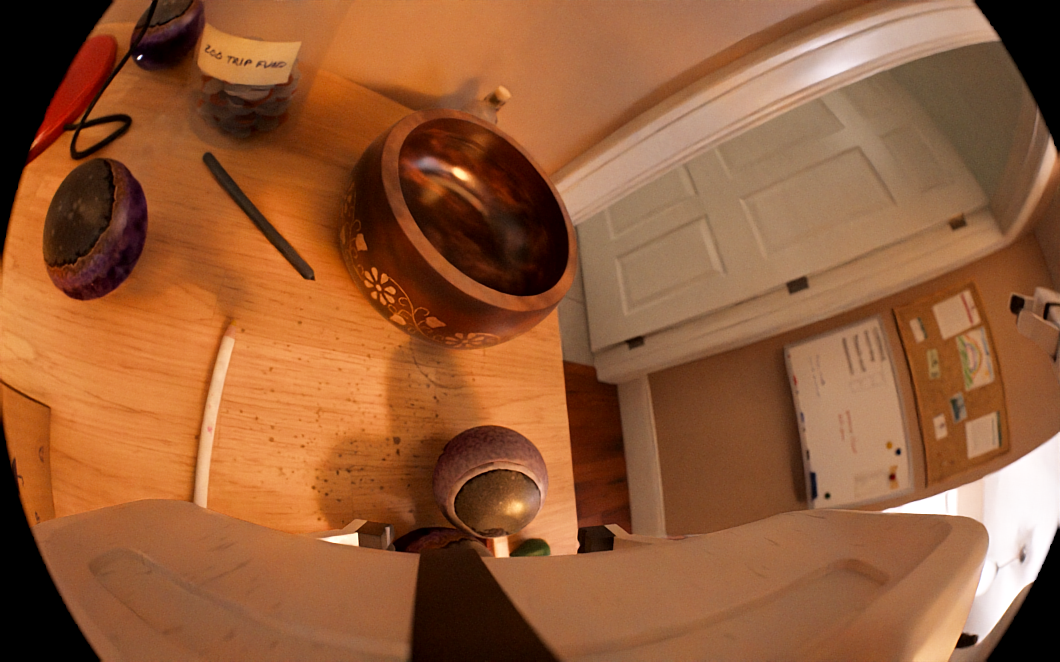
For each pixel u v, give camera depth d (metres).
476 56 0.274
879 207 0.843
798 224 1.097
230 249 0.165
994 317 0.541
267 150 0.193
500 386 0.307
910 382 0.837
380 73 0.270
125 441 0.089
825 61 0.224
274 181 0.196
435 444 0.244
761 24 0.216
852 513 0.058
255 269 0.177
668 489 1.538
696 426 1.511
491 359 0.308
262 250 0.183
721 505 1.330
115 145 0.085
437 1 0.207
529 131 0.380
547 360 0.362
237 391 0.153
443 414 0.257
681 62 0.282
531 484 0.199
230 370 0.153
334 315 0.215
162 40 0.074
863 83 0.836
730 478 1.334
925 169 0.669
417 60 0.266
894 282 0.820
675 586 0.051
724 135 0.370
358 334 0.225
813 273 1.046
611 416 1.742
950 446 0.642
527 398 0.326
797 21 0.198
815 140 1.044
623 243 1.746
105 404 0.082
